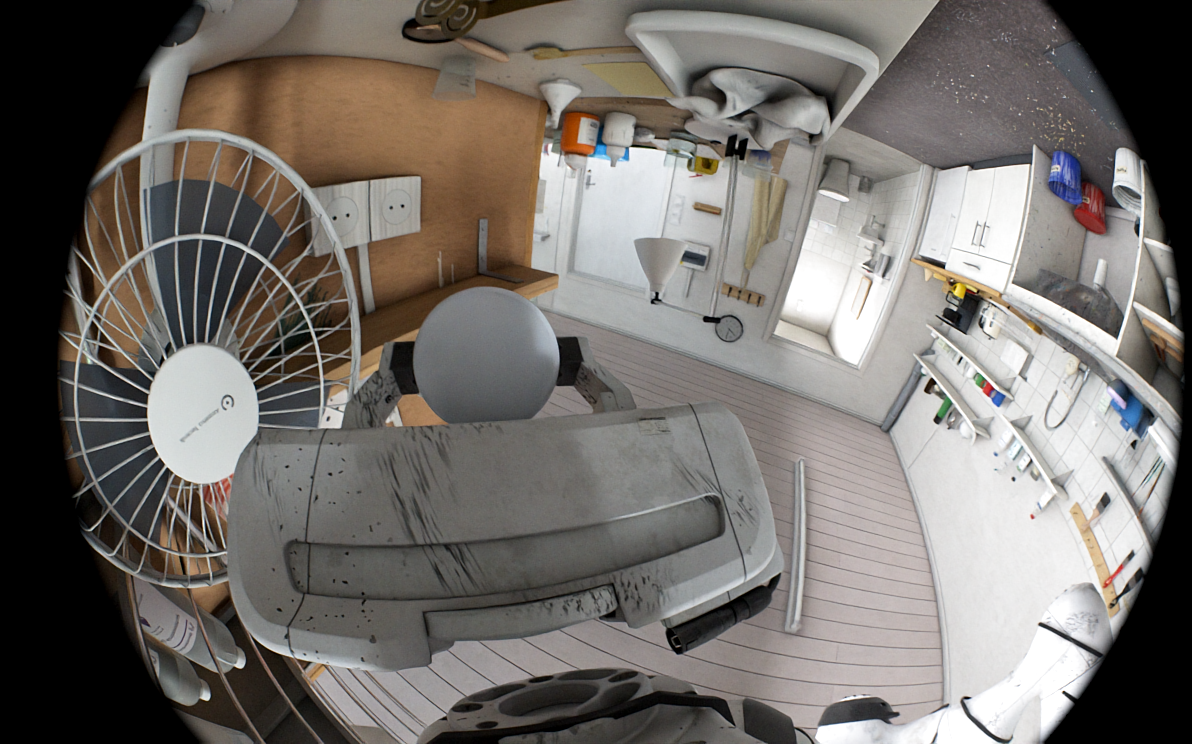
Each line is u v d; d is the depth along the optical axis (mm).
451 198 454
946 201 1347
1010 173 601
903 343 2226
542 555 80
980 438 1203
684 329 3118
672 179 2532
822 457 2126
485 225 551
